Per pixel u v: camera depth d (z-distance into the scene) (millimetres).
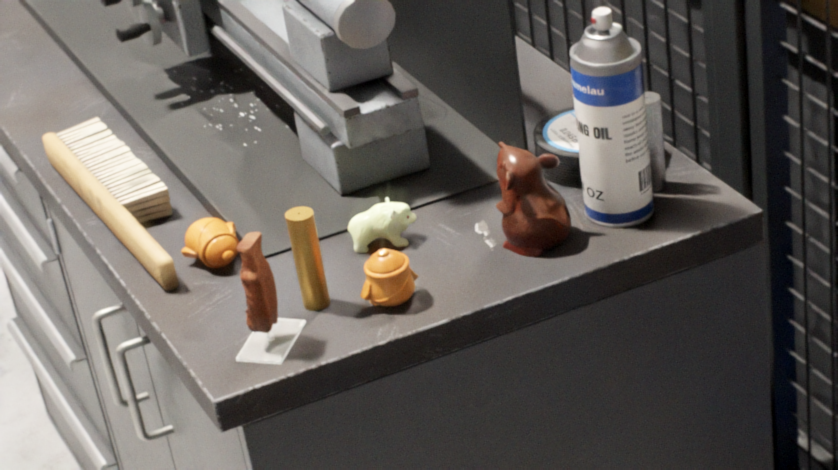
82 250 2133
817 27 2294
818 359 2636
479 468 1998
